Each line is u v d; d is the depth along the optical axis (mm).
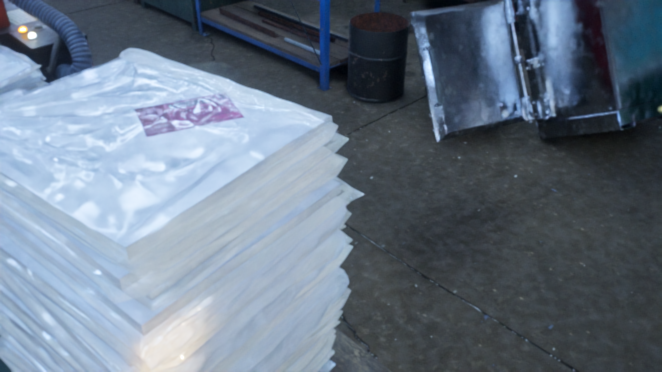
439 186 2514
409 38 3991
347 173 2589
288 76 3444
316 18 4309
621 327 1867
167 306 449
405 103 3170
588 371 1724
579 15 2464
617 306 1943
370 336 1823
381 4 4606
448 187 2509
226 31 3762
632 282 2039
